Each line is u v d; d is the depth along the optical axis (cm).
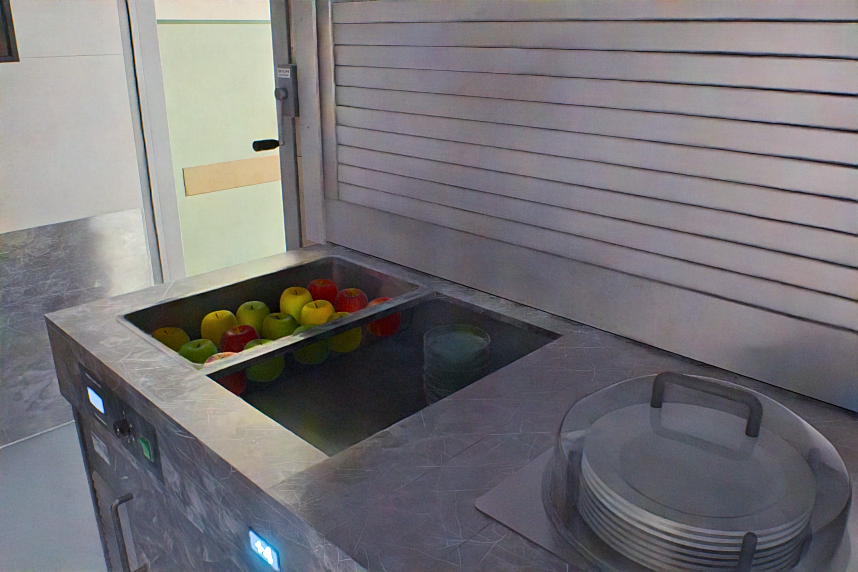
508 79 120.3
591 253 117.3
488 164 128.3
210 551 96.8
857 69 83.0
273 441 87.4
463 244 137.2
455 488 78.4
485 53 122.3
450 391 133.3
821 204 89.9
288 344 114.8
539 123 118.1
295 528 74.8
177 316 136.4
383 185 150.4
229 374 107.6
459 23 124.8
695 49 96.4
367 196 155.1
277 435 88.7
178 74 270.0
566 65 111.6
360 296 144.6
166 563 113.2
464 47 125.7
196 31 270.8
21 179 219.3
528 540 70.1
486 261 134.0
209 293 139.0
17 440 238.4
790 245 94.0
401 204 147.8
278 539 78.6
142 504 114.1
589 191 114.5
